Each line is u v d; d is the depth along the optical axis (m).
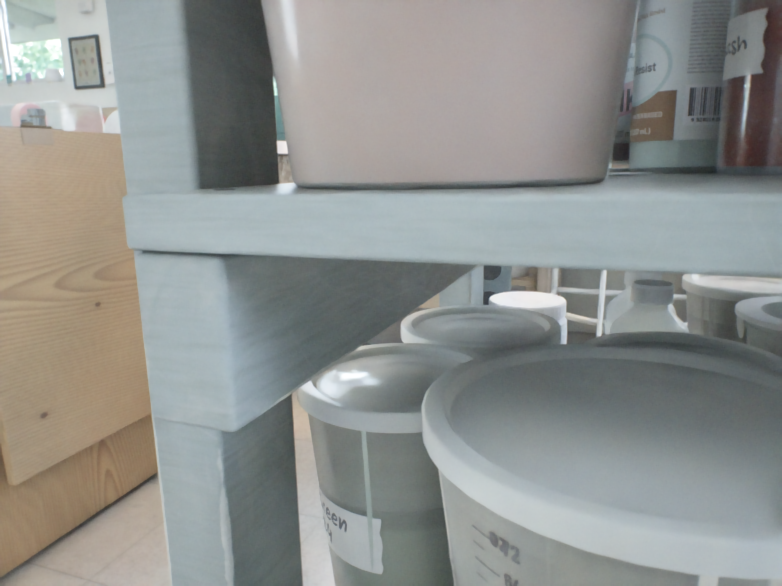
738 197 0.134
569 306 2.515
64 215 1.095
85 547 1.145
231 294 0.200
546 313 0.658
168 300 0.204
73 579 1.056
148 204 0.197
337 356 0.277
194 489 0.271
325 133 0.197
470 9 0.169
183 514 0.277
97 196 1.162
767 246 0.134
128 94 0.240
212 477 0.266
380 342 1.534
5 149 0.986
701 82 0.321
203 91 0.237
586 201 0.146
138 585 1.037
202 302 0.199
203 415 0.209
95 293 1.164
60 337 1.094
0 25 3.467
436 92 0.176
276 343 0.227
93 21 3.072
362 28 0.177
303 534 1.171
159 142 0.239
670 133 0.331
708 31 0.315
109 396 1.203
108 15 0.236
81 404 1.141
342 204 0.170
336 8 0.179
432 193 0.162
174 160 0.238
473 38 0.171
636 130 0.349
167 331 0.208
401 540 0.319
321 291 0.259
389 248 0.168
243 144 0.263
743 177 0.243
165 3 0.225
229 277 0.198
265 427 0.294
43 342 1.061
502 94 0.177
